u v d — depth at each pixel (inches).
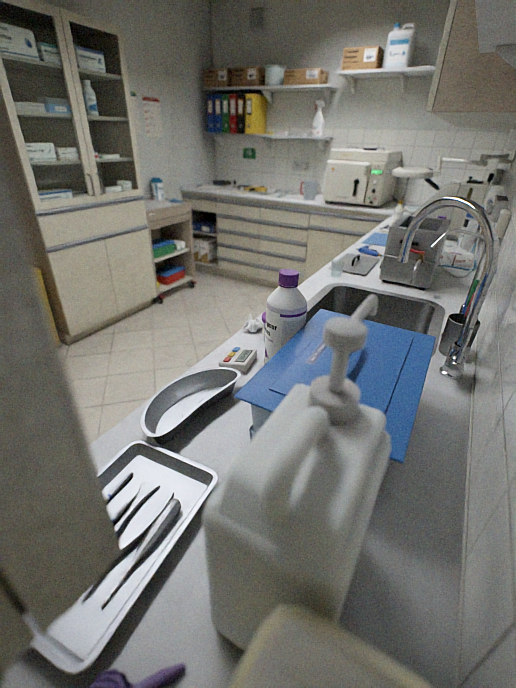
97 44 93.49
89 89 88.11
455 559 18.95
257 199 130.07
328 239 124.25
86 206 94.05
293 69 119.31
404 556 19.00
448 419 28.48
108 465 22.53
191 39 129.08
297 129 136.06
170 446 25.17
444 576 18.19
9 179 82.36
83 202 92.51
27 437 7.04
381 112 120.82
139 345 104.69
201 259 158.46
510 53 34.31
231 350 35.46
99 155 95.61
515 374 20.29
